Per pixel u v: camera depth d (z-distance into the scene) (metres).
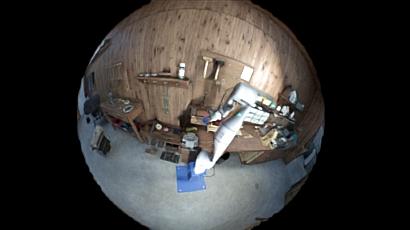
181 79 0.827
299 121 1.205
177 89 1.041
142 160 1.100
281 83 0.782
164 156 1.239
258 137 1.026
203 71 0.855
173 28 0.518
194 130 0.879
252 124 1.242
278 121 1.271
